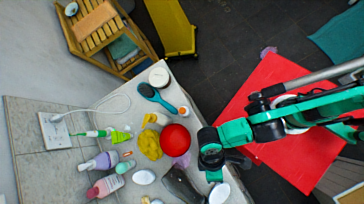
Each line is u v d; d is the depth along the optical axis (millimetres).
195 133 623
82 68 944
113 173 666
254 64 1472
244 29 1571
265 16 1550
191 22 1732
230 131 255
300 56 1394
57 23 976
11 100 489
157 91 690
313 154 542
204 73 1568
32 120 511
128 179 645
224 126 267
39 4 919
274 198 1214
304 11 1472
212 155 283
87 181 562
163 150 568
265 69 641
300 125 456
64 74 777
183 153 567
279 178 1234
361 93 210
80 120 692
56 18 998
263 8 1573
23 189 398
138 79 738
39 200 414
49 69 709
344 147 1182
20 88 544
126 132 693
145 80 728
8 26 642
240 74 1482
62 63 810
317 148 543
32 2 871
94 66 1087
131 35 982
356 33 1324
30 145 466
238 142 261
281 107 243
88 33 933
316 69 1342
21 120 482
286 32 1468
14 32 652
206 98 1508
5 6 687
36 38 745
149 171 611
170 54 1534
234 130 253
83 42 942
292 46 1429
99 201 560
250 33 1548
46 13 931
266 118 240
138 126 686
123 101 731
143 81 730
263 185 1249
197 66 1602
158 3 1001
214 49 1599
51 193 446
